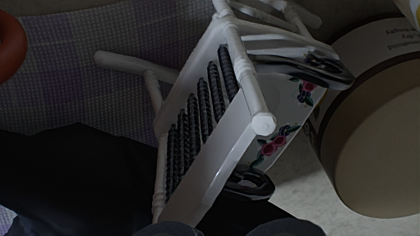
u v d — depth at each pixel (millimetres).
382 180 283
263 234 120
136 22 267
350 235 373
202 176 193
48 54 267
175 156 227
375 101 261
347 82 229
